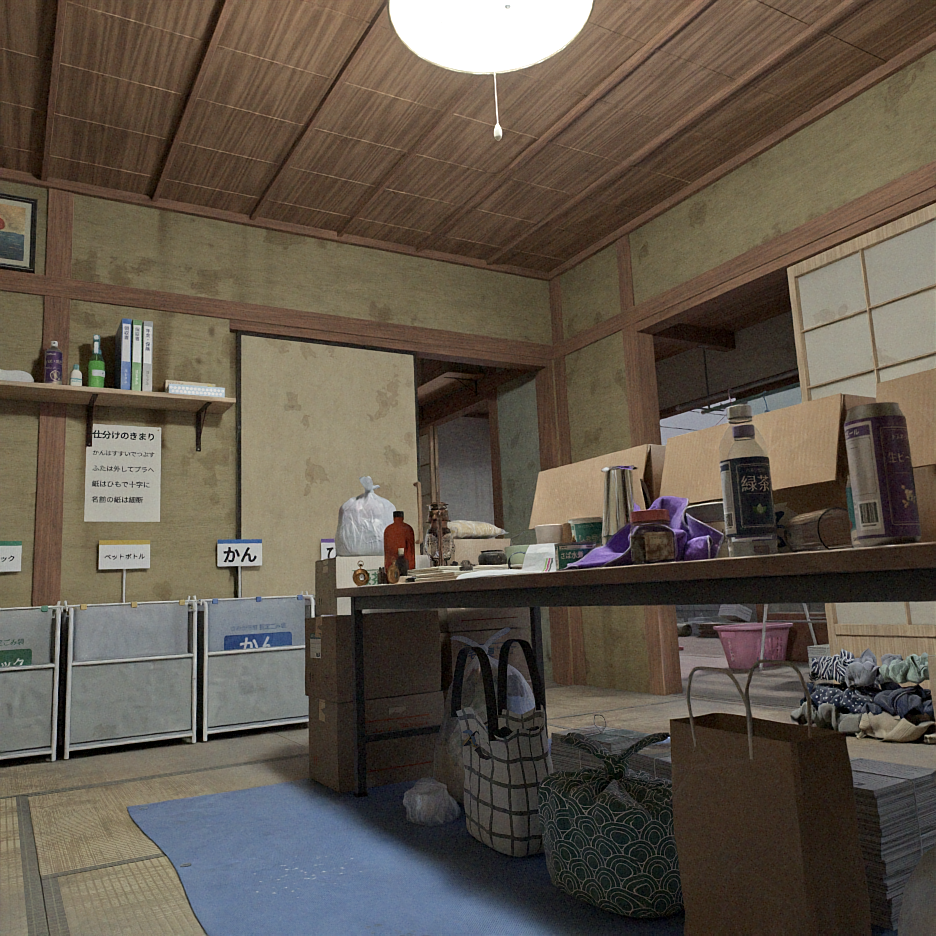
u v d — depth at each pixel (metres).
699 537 1.316
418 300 4.399
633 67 2.926
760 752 1.076
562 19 2.142
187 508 3.622
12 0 2.504
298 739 3.140
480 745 1.726
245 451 3.804
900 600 0.887
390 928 1.305
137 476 3.537
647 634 4.011
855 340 3.147
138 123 3.169
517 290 4.749
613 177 3.707
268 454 3.857
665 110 3.246
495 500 5.303
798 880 1.017
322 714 2.355
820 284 3.293
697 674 4.720
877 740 2.615
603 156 3.572
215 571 3.639
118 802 2.253
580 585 1.318
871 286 3.097
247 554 3.693
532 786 1.611
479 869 1.562
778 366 5.357
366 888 1.488
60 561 3.326
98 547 3.416
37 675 2.920
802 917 1.010
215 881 1.563
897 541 0.914
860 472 0.943
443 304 4.476
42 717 2.907
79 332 3.514
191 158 3.435
